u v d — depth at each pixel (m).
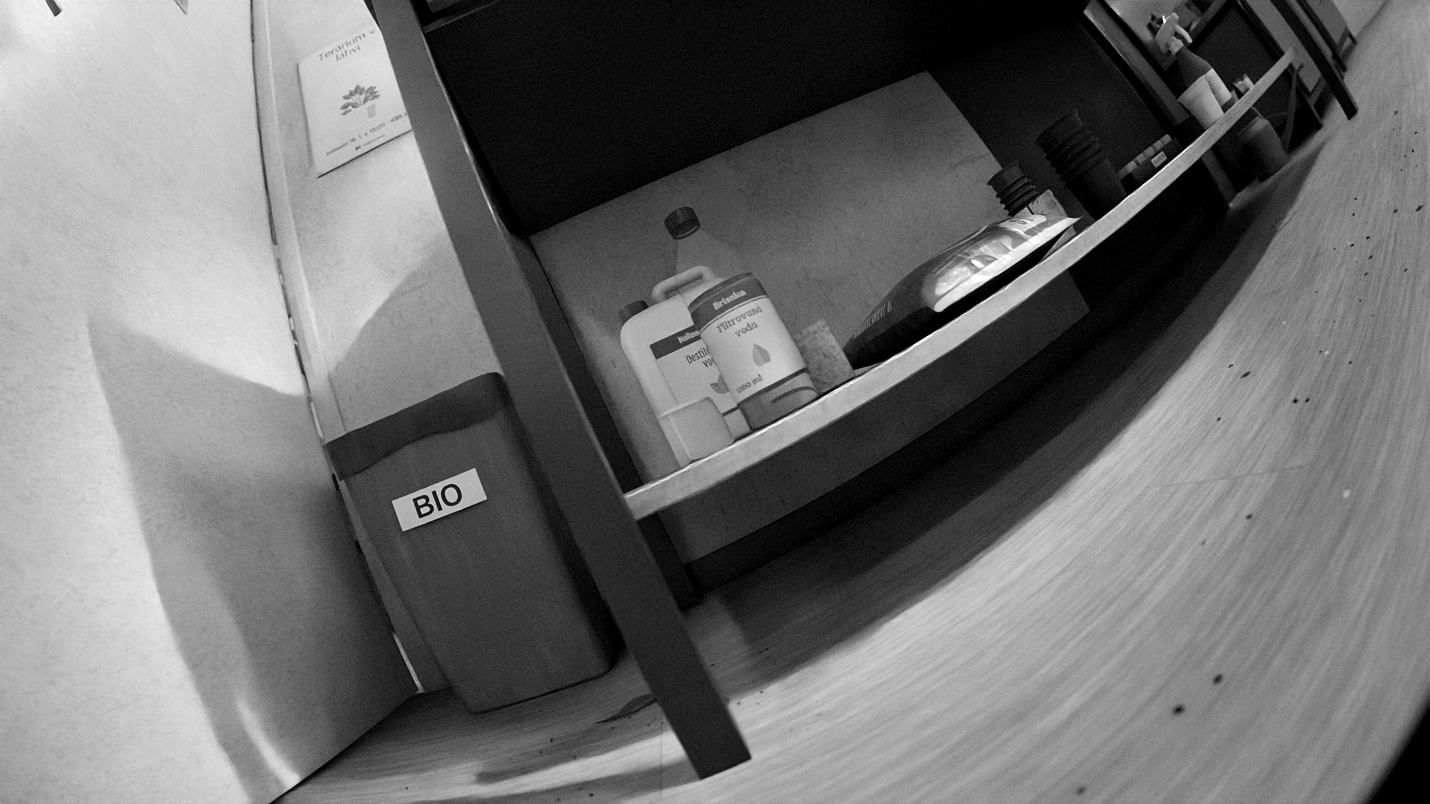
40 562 0.299
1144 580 0.217
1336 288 0.235
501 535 0.698
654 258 1.097
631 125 0.889
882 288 1.037
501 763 0.435
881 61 1.021
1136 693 0.140
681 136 0.983
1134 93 1.147
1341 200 0.322
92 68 0.626
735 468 0.438
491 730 0.548
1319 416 0.165
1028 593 0.312
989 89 1.174
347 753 0.557
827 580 0.634
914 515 0.696
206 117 1.022
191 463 0.612
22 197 0.434
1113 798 0.092
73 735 0.217
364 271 1.142
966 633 0.318
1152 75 1.165
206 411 0.699
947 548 0.507
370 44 1.362
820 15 0.812
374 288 1.127
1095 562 0.282
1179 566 0.199
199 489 0.603
